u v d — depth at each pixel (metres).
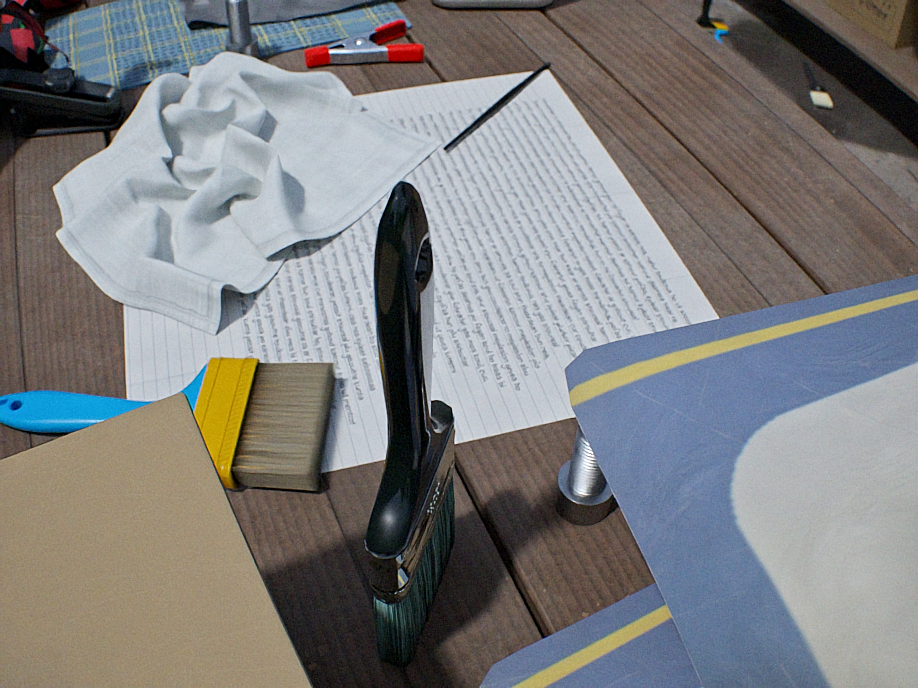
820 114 2.094
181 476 0.282
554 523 0.455
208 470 0.283
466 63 0.772
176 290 0.544
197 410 0.478
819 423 0.257
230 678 0.235
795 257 0.605
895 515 0.222
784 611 0.226
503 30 0.816
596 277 0.581
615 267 0.588
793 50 2.326
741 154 0.684
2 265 0.590
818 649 0.214
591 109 0.722
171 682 0.233
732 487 0.256
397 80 0.749
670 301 0.566
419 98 0.728
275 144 0.669
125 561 0.260
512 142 0.685
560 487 0.446
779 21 2.450
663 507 0.269
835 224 0.626
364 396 0.511
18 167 0.672
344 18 0.826
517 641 0.409
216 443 0.462
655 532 0.268
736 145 0.692
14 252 0.599
